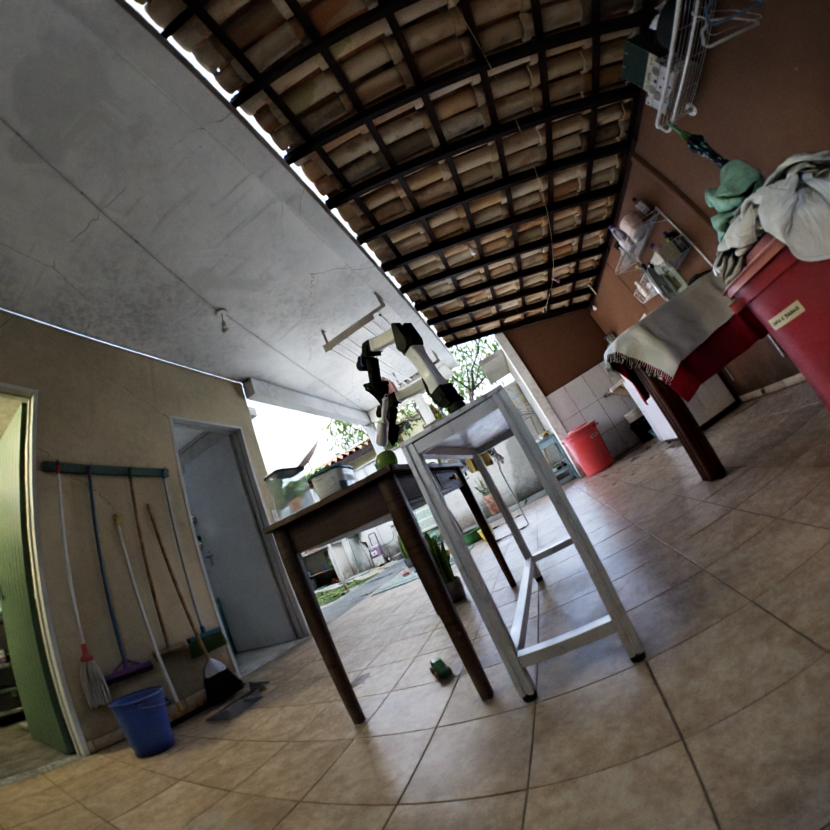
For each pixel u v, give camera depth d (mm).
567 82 1726
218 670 1570
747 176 712
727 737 260
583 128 2036
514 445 6321
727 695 336
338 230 2460
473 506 1895
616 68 1591
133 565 1765
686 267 2219
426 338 4595
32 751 873
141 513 2019
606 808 274
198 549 2244
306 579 1133
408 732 759
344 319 3675
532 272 3795
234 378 3724
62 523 1470
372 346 1471
